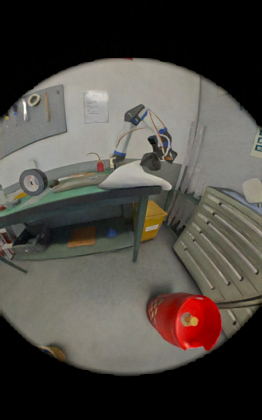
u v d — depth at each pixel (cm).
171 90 30.0
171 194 120.2
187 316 20.8
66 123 38.5
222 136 38.2
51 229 90.3
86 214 102.4
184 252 68.8
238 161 35.0
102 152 64.7
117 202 33.2
